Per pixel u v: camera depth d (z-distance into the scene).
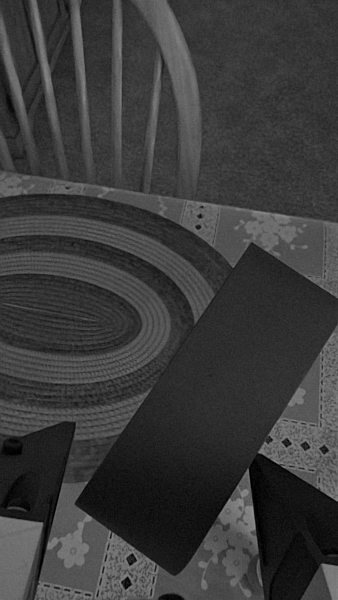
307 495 0.152
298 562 0.126
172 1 2.206
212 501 0.152
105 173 1.644
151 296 0.490
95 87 1.883
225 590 0.361
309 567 0.118
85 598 0.358
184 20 2.126
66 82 1.899
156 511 0.151
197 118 0.661
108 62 1.966
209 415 0.156
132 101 1.840
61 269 0.506
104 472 0.152
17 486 0.125
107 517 0.152
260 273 0.165
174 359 0.159
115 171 0.765
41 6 1.661
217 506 0.152
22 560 0.098
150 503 0.151
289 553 0.133
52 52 1.799
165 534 0.150
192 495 0.152
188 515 0.151
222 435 0.155
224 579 0.365
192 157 0.705
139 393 0.437
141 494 0.152
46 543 0.134
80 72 0.656
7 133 1.596
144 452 0.154
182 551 0.149
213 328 0.161
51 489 0.124
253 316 0.162
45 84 0.679
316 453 0.413
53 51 1.860
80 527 0.383
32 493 0.125
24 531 0.104
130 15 2.145
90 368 0.449
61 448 0.149
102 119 1.787
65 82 1.899
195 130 0.673
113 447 0.154
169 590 0.361
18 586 0.093
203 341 0.160
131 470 0.153
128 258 0.514
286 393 0.158
